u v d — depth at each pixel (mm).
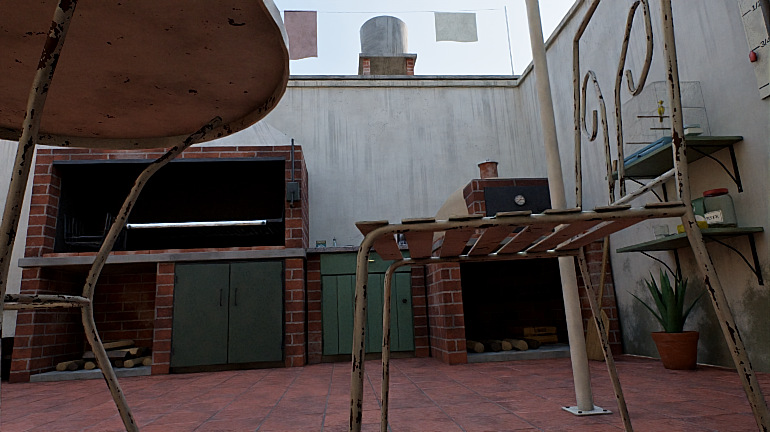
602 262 2898
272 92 815
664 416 1335
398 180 4332
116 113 867
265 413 1654
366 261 547
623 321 3027
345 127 4402
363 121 4431
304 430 1375
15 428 1604
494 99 4601
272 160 3492
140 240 3889
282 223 3526
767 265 1993
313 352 3398
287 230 3387
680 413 1360
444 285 2995
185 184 4025
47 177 3324
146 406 1918
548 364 2665
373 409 1632
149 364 3296
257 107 870
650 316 2760
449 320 2949
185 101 833
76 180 3637
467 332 3959
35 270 3180
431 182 4355
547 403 1592
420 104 4521
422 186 4339
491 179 3204
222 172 4076
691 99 2394
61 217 3428
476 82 4592
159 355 3129
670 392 1679
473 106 4565
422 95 4544
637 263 2868
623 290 3018
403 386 2117
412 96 4532
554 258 3666
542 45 1693
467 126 4512
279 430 1389
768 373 1990
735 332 490
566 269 1518
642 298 2829
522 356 2958
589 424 1291
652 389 1754
